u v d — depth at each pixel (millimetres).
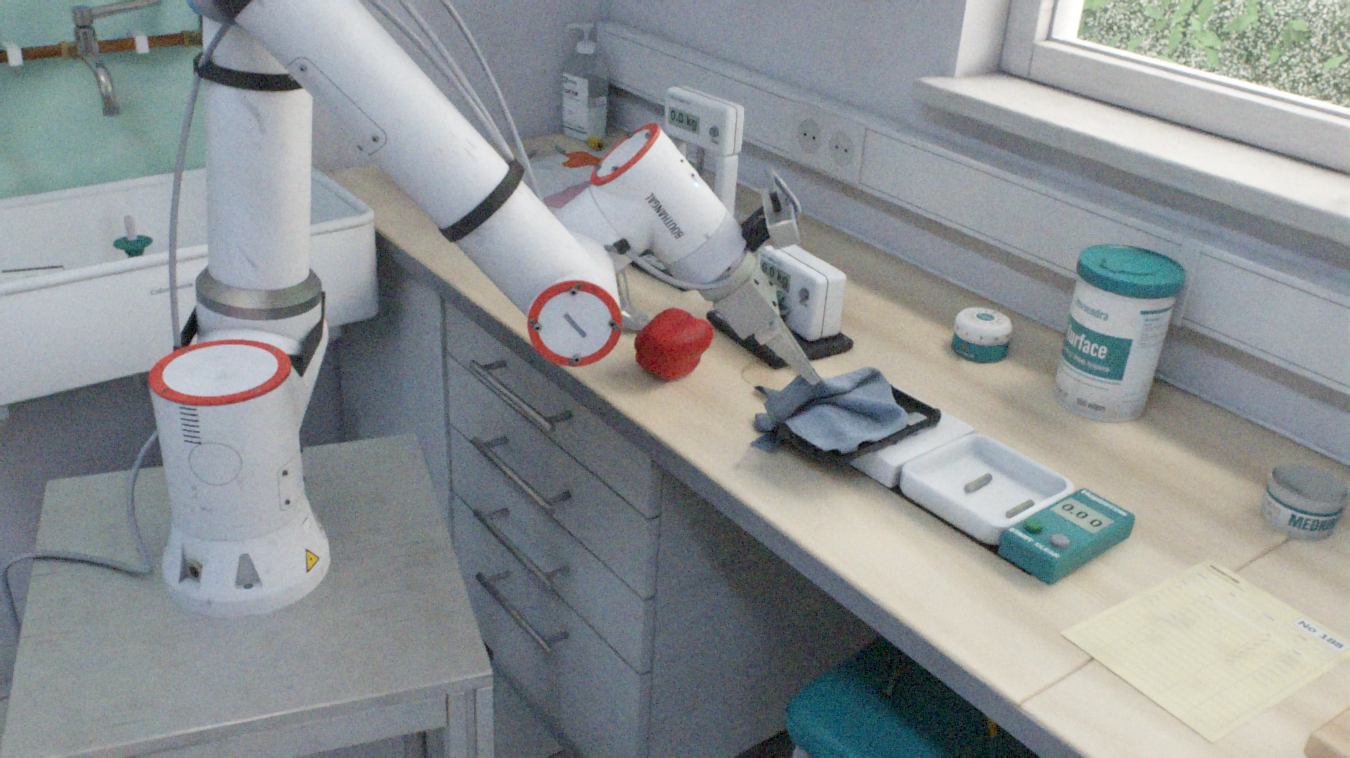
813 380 1215
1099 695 969
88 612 1083
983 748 1299
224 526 1058
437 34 2009
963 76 1615
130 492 1139
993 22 1607
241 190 1074
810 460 1260
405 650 1059
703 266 1115
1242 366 1379
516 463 1665
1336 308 1235
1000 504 1188
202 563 1078
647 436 1300
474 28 2045
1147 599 1081
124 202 1755
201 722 973
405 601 1117
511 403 1631
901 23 1655
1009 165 1548
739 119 1570
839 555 1117
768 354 1434
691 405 1349
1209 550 1152
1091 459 1289
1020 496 1202
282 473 1069
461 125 957
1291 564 1139
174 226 1061
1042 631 1035
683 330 1367
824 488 1214
